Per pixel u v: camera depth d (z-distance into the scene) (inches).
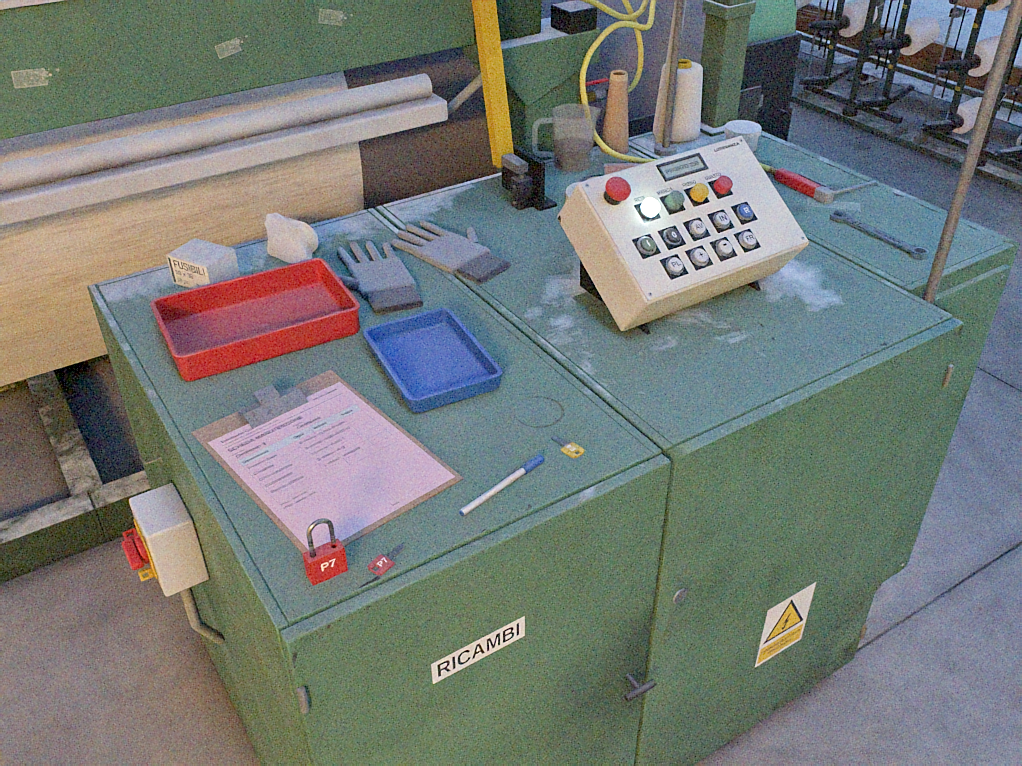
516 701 52.84
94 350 87.65
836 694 79.64
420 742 49.60
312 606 41.50
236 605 50.55
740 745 75.91
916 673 81.25
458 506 46.47
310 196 85.45
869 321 59.52
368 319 60.29
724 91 82.98
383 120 68.71
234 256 63.68
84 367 119.20
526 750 56.32
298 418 51.98
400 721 47.63
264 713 56.95
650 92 94.51
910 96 193.87
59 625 86.34
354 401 53.16
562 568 48.66
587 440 50.43
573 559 48.79
